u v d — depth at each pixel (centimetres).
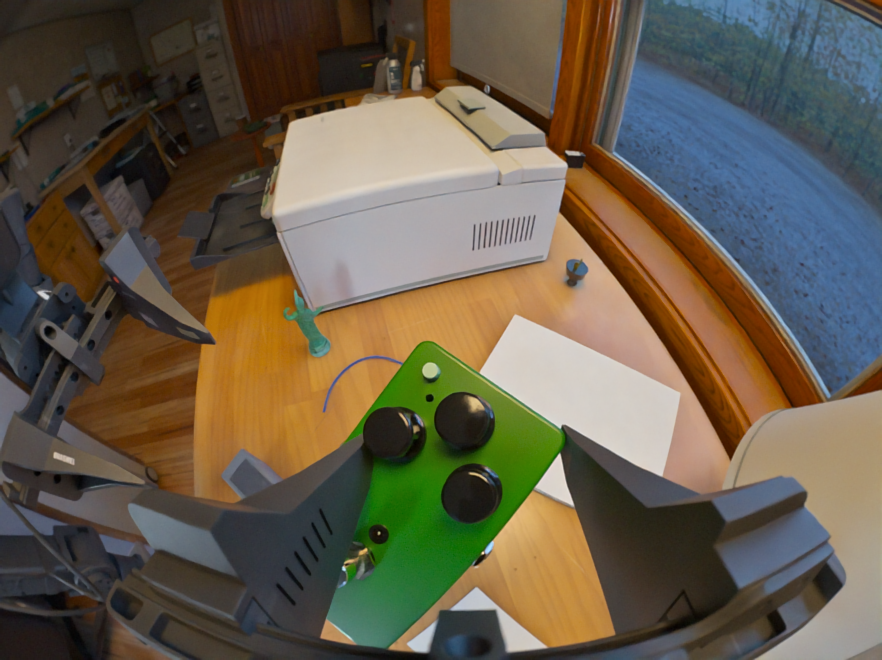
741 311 46.7
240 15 213.0
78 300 11.3
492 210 46.8
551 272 57.7
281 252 62.5
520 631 27.1
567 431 11.1
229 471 32.2
